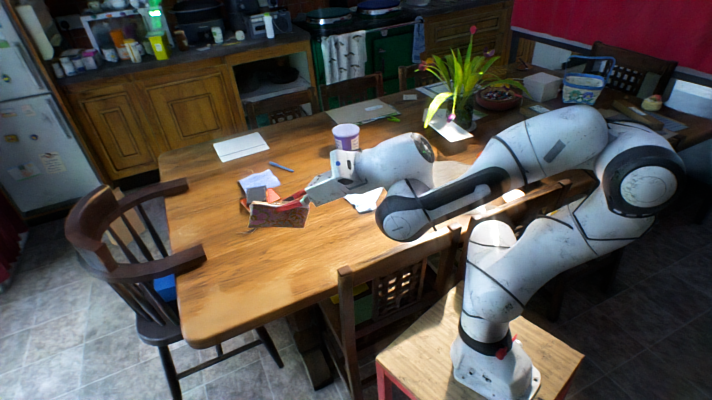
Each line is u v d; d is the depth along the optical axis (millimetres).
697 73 2098
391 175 789
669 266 2089
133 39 2609
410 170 776
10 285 2314
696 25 2035
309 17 3181
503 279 756
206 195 1589
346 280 1043
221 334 1054
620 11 2351
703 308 1870
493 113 2018
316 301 1154
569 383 1078
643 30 2267
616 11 2373
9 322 2101
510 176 682
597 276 2068
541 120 672
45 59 2373
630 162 585
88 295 2217
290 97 2133
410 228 737
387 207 742
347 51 3096
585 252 715
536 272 751
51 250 2562
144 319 1481
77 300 2193
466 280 929
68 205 2796
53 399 1732
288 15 3018
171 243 1362
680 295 1937
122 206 1495
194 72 2825
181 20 2906
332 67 3141
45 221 2813
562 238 724
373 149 811
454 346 1042
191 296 1159
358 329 1251
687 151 2546
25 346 1969
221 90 2968
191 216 1481
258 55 2956
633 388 1593
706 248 2174
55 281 2327
